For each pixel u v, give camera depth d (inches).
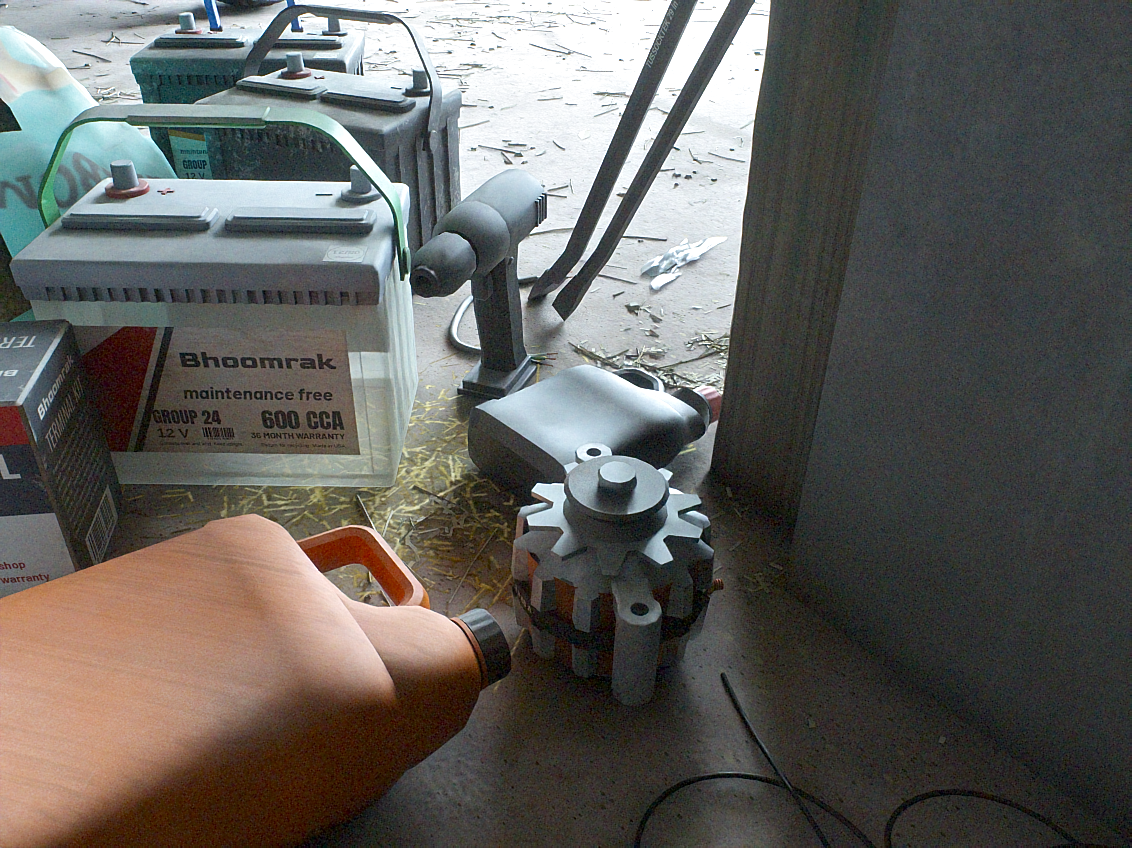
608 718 23.68
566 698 24.17
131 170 30.51
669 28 30.45
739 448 30.77
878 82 22.55
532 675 24.77
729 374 29.98
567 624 22.81
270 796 18.71
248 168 40.36
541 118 65.63
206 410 29.36
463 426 34.23
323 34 49.95
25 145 35.24
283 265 26.64
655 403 31.52
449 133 42.04
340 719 18.96
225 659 19.45
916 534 23.03
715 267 45.93
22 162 35.04
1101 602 19.76
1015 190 18.30
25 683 18.79
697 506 23.98
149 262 26.60
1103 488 18.90
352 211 28.92
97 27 86.11
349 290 26.99
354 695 19.23
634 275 45.01
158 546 22.51
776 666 25.19
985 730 23.37
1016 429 19.98
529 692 24.31
